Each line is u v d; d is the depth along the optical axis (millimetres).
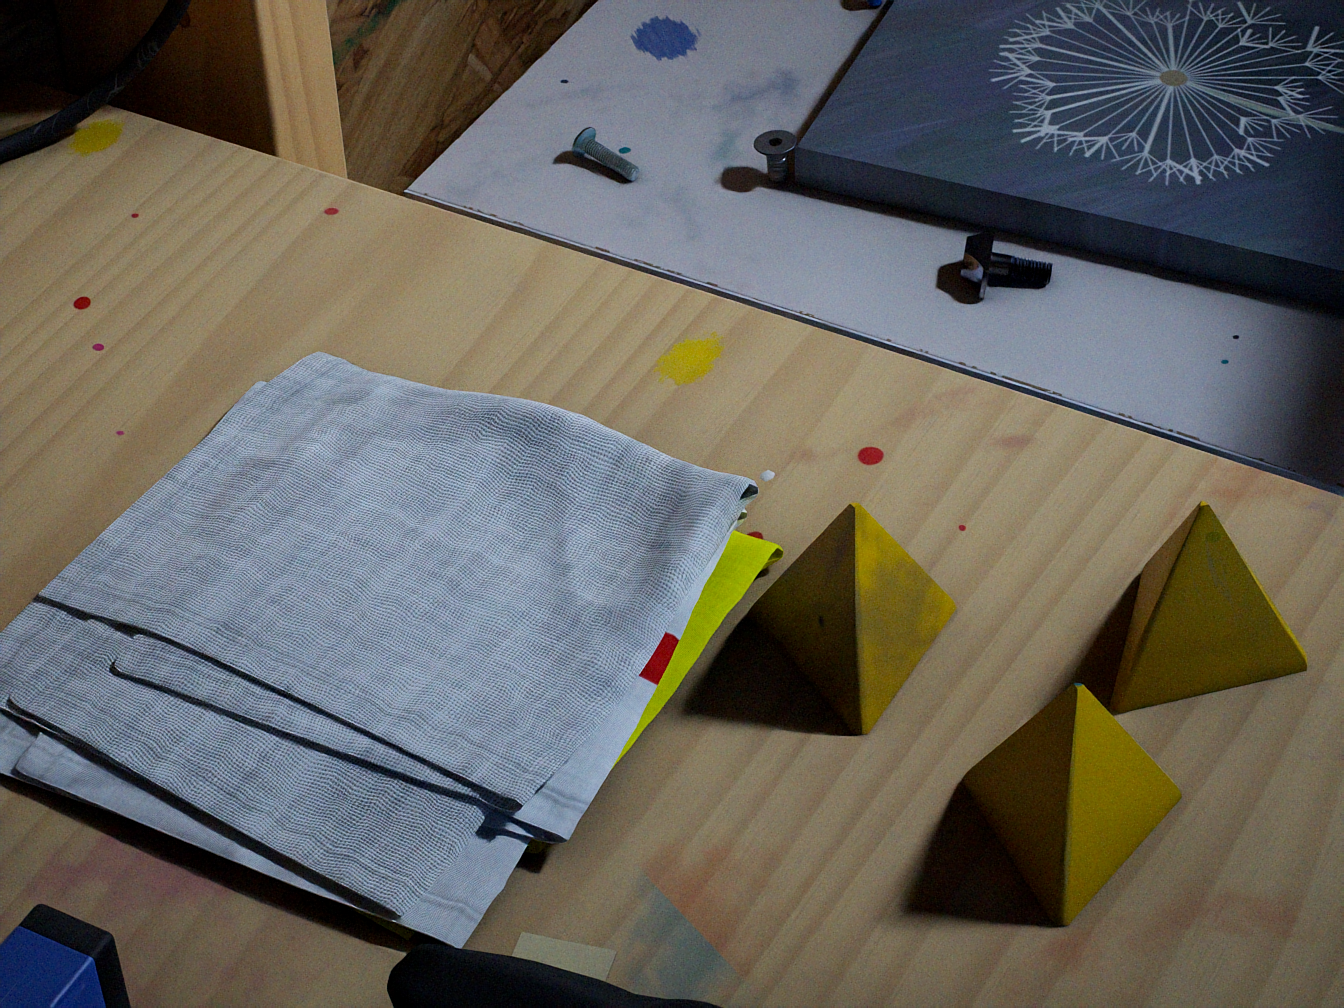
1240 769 822
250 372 952
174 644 850
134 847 815
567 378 945
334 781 817
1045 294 1159
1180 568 826
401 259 989
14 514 909
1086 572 878
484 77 1368
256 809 813
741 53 1277
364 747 821
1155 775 805
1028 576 877
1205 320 1146
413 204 1010
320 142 1094
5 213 1014
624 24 1295
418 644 846
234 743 827
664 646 848
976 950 782
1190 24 1252
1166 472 907
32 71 1087
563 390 941
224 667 843
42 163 1033
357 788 814
